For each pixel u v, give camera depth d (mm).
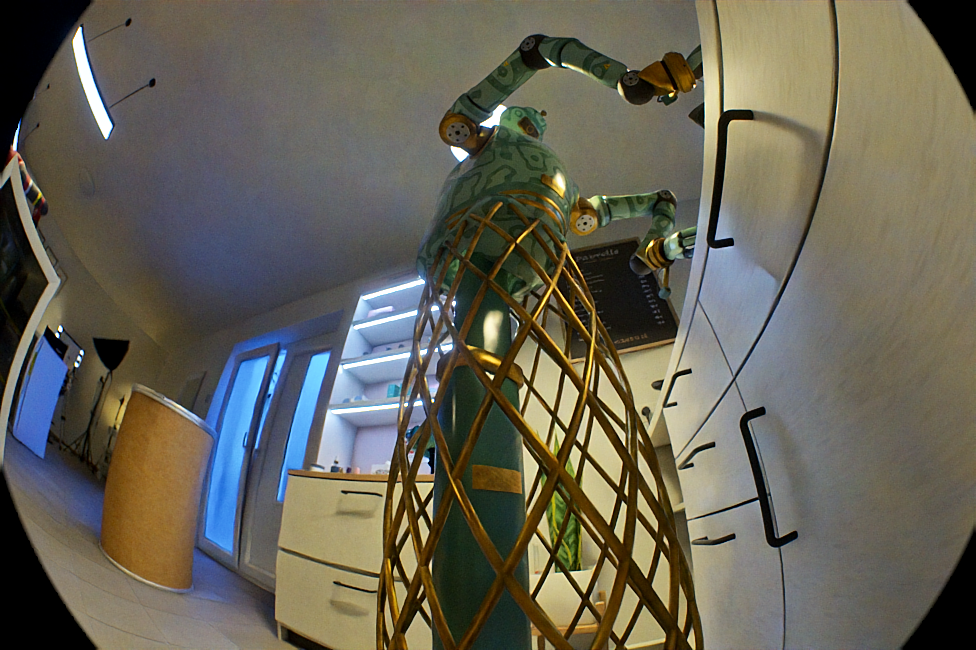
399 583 739
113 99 675
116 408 2204
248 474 1841
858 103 70
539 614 140
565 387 1460
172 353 3460
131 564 357
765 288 263
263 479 1804
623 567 166
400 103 1516
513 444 423
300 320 2486
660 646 640
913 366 73
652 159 1799
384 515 319
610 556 328
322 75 1297
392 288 1901
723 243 313
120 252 1861
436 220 618
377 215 2108
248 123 1405
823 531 144
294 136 1562
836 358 160
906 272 76
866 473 108
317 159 1719
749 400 327
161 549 550
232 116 1329
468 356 309
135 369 2734
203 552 1415
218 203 1809
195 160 1474
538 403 1451
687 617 192
